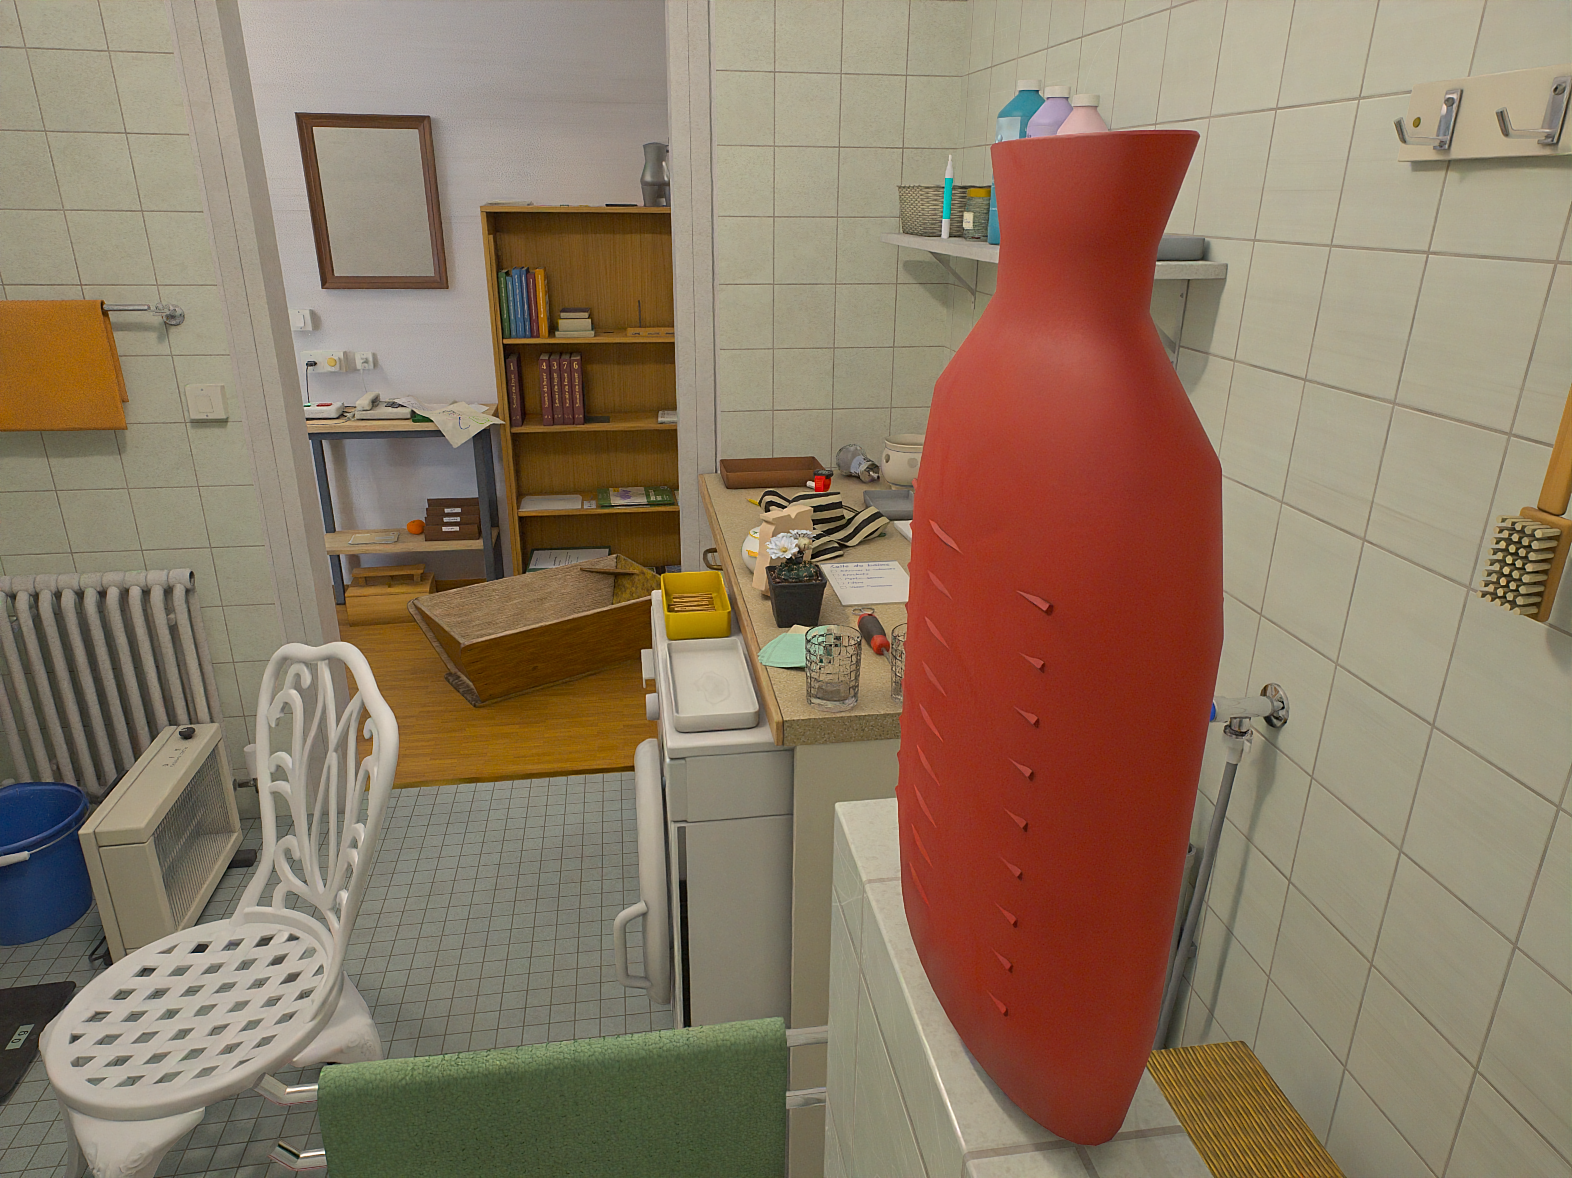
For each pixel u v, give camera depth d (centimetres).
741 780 144.4
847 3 227.1
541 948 227.6
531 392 402.3
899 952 44.4
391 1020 207.8
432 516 396.6
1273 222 127.5
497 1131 63.9
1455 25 99.4
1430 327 103.9
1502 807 98.1
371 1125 62.2
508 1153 64.6
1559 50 88.9
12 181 215.3
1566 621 90.5
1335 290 117.2
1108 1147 35.5
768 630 165.6
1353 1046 120.4
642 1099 64.9
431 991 215.3
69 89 211.2
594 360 401.7
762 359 251.6
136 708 244.4
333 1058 150.8
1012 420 31.1
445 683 349.1
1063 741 29.8
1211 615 27.4
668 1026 206.7
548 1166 65.7
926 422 263.6
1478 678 100.0
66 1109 158.4
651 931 161.3
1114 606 27.7
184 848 227.7
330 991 149.9
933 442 37.7
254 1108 188.0
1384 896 114.1
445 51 359.1
